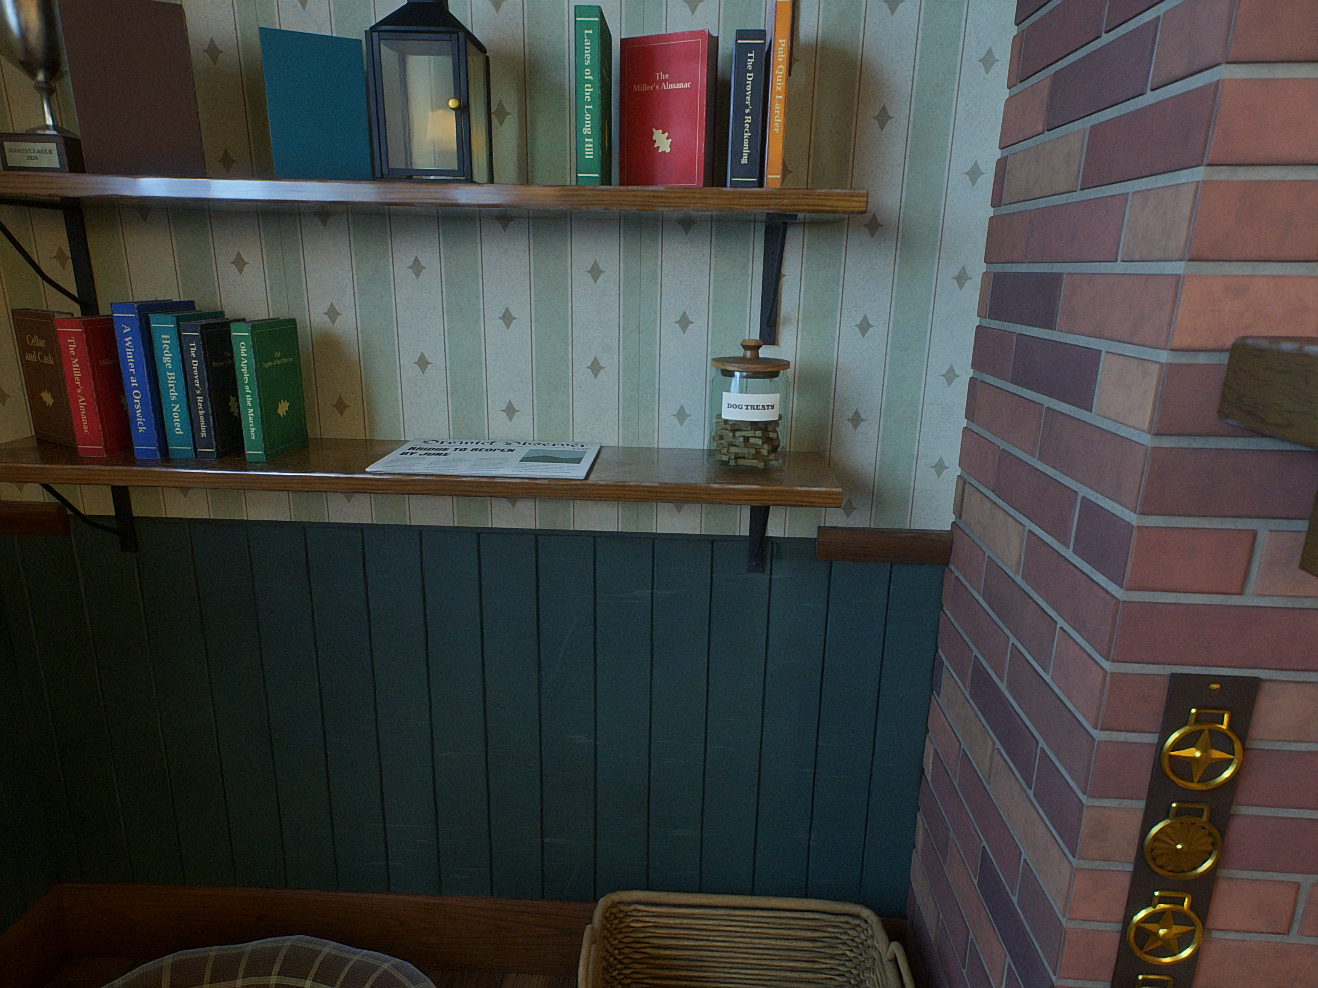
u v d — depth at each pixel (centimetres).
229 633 140.0
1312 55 66.2
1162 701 81.4
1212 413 73.8
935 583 131.8
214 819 150.1
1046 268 98.4
